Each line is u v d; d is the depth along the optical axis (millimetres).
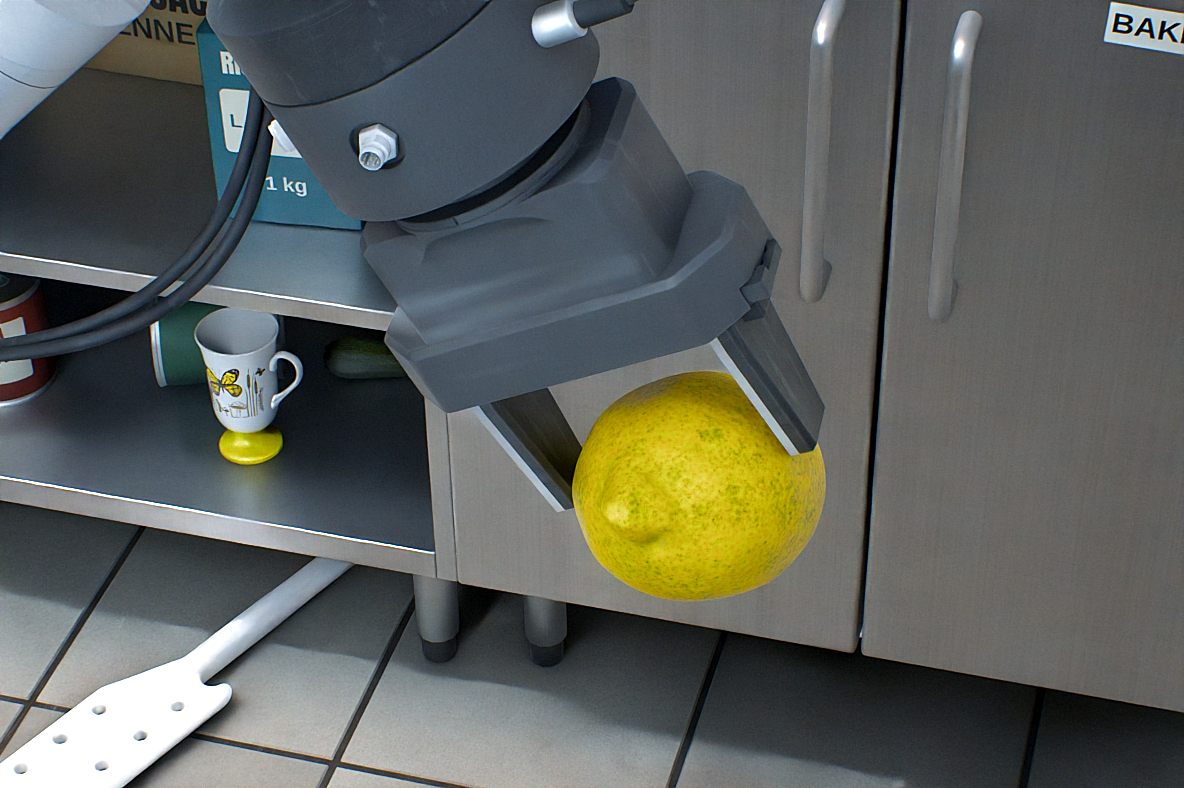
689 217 712
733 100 1772
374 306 2049
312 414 2326
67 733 2223
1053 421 1866
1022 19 1670
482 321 720
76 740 2214
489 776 2202
